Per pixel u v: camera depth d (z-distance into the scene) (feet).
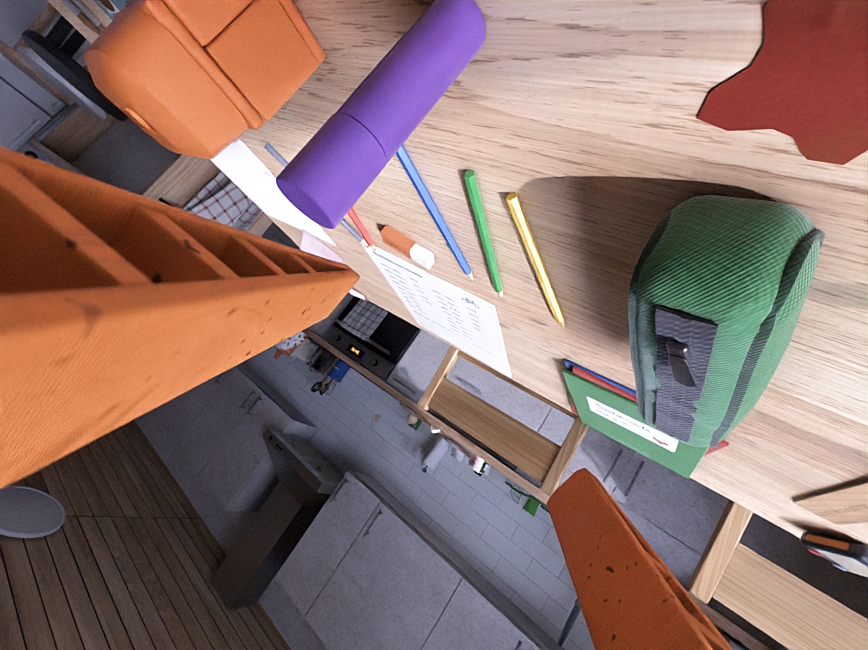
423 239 1.259
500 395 6.839
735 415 0.647
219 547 9.330
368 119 0.438
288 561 7.588
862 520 1.072
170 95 0.604
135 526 8.249
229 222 5.145
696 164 0.497
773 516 1.550
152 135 0.717
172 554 8.193
